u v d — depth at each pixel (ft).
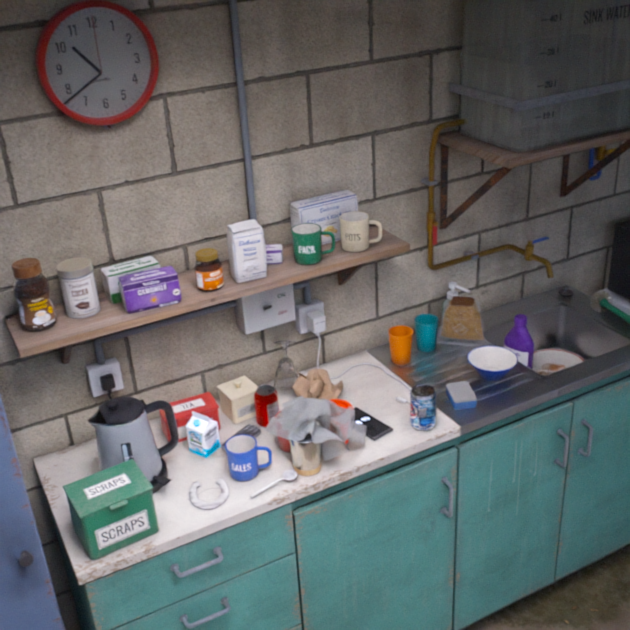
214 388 7.957
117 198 6.762
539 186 8.950
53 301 6.846
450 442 7.493
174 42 6.487
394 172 7.971
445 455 7.430
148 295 6.591
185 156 6.899
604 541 9.292
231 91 6.868
